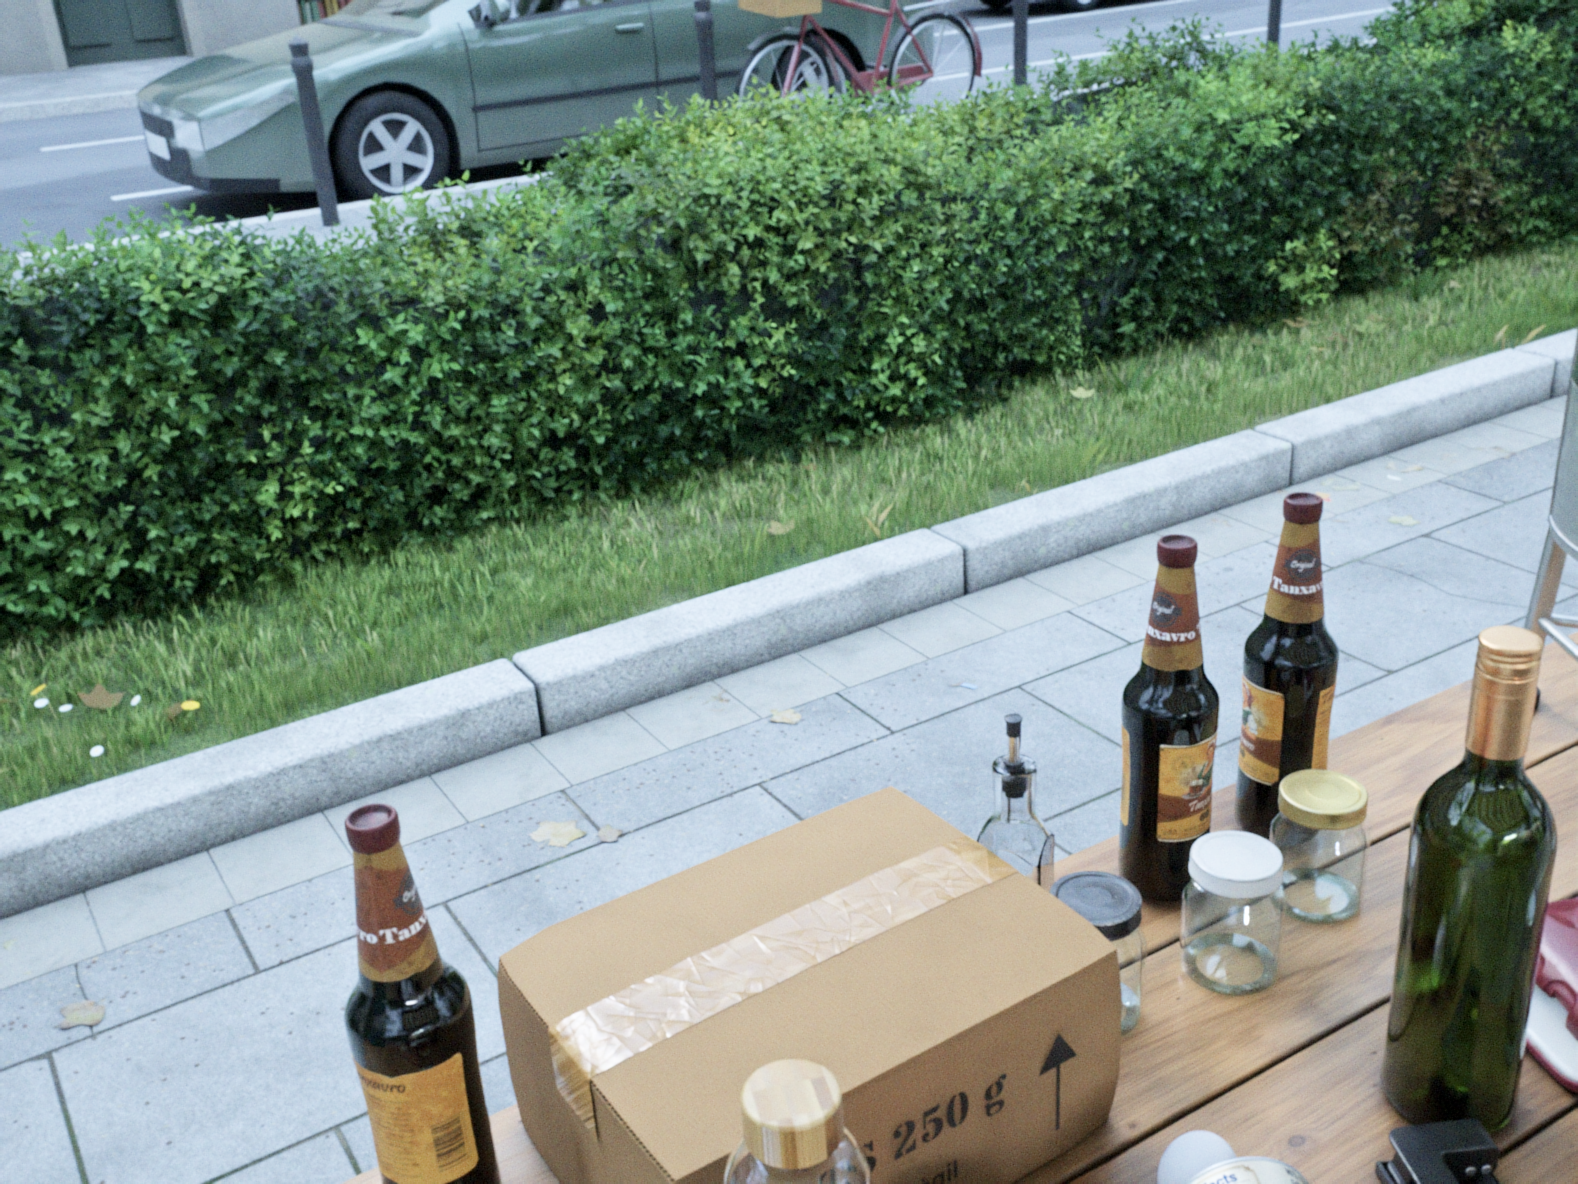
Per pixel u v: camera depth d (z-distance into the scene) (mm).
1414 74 5012
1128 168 4396
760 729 3036
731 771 2901
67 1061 2289
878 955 906
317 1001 2375
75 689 3081
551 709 3044
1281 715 1157
